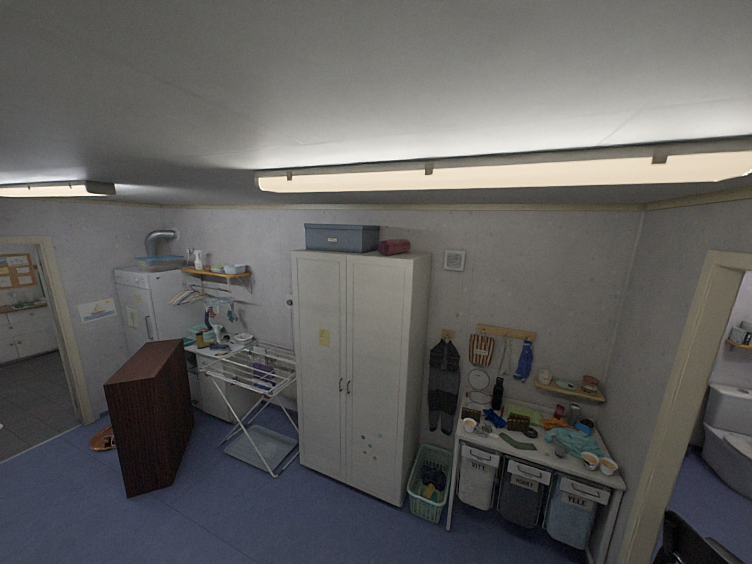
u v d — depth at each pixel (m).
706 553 1.233
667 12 0.225
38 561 1.882
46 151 0.786
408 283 1.791
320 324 2.146
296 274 2.141
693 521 2.258
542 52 0.277
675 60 0.287
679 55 0.279
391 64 0.304
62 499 2.284
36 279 4.670
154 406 2.220
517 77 0.323
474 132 0.512
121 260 3.204
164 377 2.368
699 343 1.192
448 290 2.286
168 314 3.165
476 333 2.266
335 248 2.096
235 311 3.371
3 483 2.414
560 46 0.268
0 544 1.976
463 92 0.362
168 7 0.234
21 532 2.049
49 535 2.031
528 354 2.086
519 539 2.075
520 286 2.067
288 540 2.022
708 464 2.814
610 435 1.805
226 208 3.075
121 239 3.182
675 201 1.415
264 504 2.270
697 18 0.231
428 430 2.629
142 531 2.062
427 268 2.166
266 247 2.973
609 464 1.617
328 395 2.259
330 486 2.437
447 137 0.544
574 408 1.981
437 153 0.664
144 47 0.290
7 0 0.236
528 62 0.294
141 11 0.240
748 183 0.968
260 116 0.465
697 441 2.967
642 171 0.572
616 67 0.300
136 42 0.282
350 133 0.537
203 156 0.774
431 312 2.383
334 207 2.538
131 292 3.072
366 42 0.269
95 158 0.855
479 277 2.169
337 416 2.266
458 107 0.407
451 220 2.167
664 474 1.338
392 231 2.376
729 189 1.091
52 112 0.485
